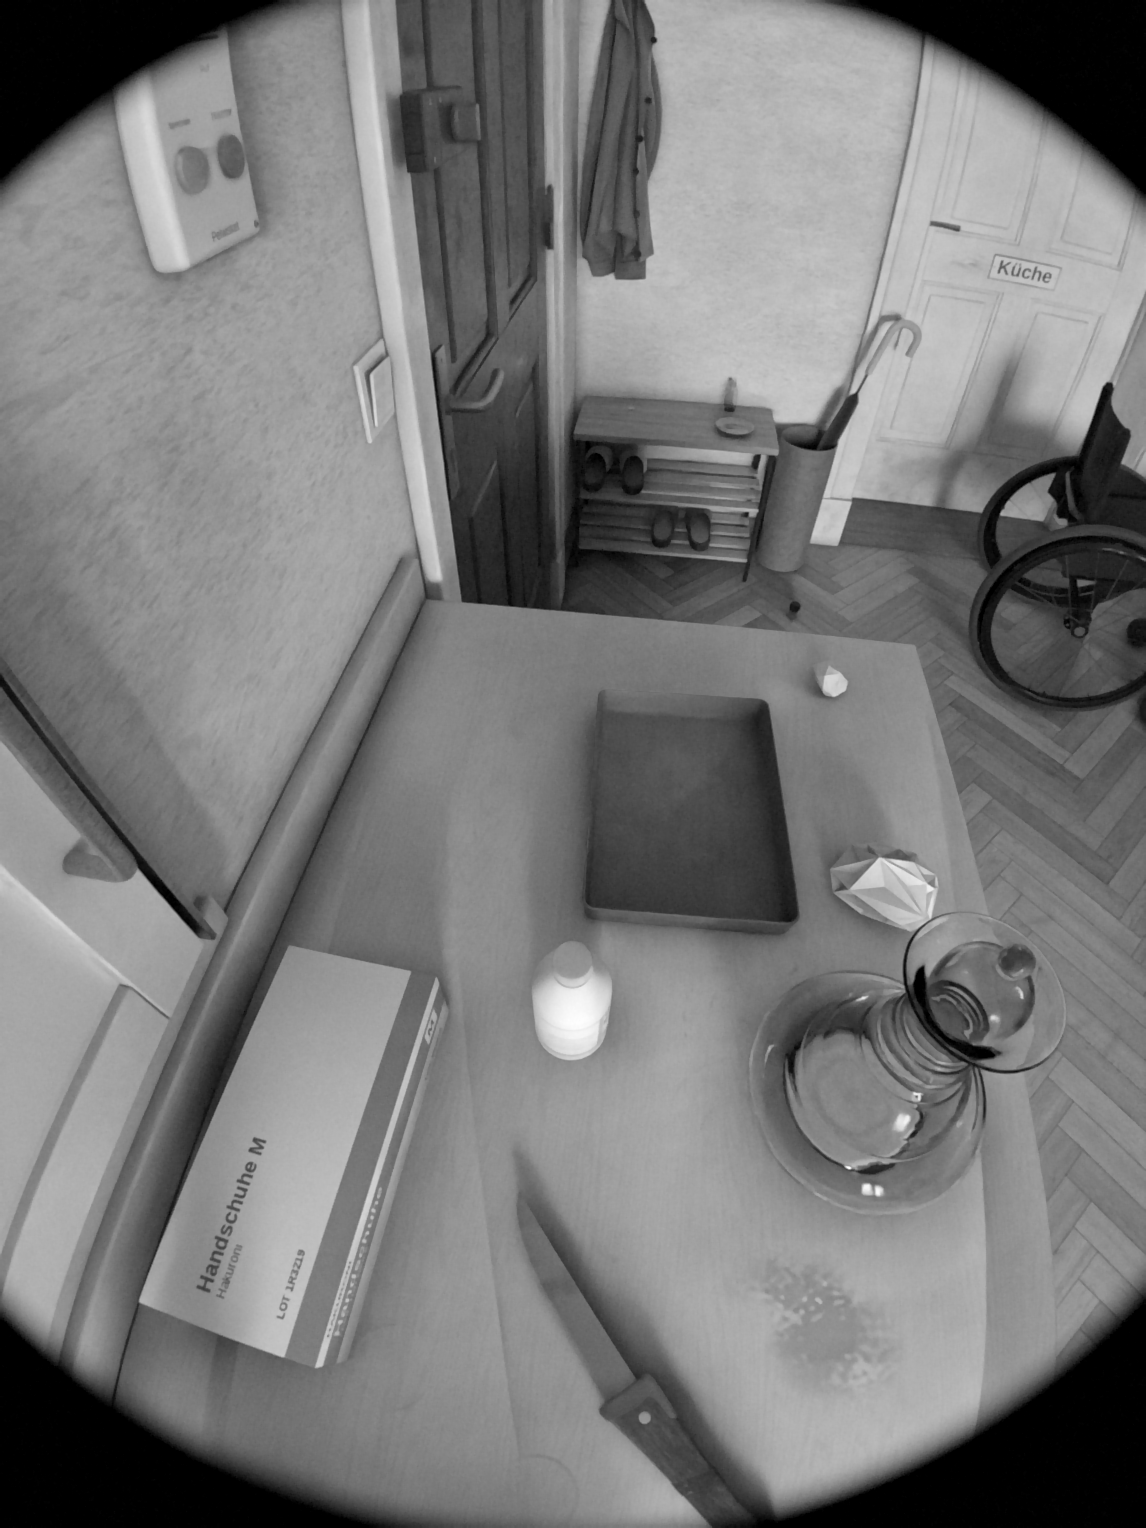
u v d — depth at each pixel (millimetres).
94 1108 357
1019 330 2218
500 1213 446
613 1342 396
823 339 2065
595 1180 460
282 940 577
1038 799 1792
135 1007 392
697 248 1927
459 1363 387
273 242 475
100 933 358
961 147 1842
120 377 354
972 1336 385
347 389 639
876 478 2732
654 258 1966
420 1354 390
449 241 875
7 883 300
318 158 511
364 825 655
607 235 1844
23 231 265
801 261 1908
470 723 742
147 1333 385
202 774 486
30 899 310
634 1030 530
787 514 2292
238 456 482
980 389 2397
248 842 559
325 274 561
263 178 445
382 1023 464
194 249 358
